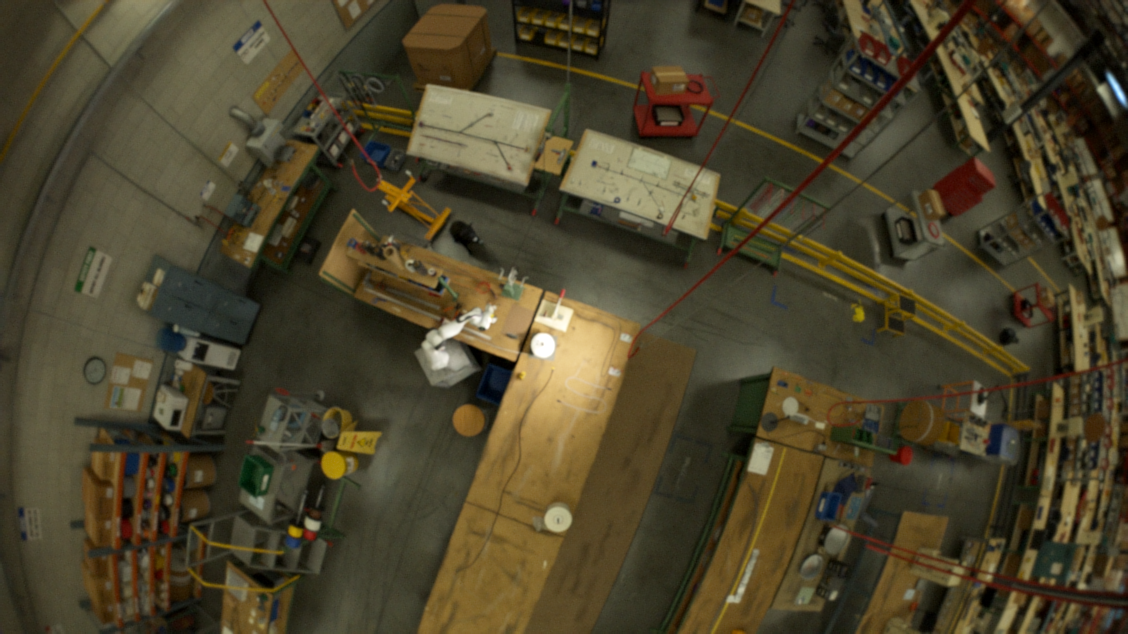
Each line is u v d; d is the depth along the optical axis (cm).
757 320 458.2
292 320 448.6
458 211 491.5
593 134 413.5
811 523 310.1
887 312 437.4
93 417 211.5
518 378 351.2
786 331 454.8
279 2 304.5
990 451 332.4
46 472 127.0
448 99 408.9
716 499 385.9
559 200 497.2
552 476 327.9
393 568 369.9
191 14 203.7
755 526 312.0
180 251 322.0
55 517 122.9
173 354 330.2
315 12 367.2
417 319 364.3
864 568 361.6
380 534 381.3
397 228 484.5
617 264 474.6
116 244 226.8
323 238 480.4
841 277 476.9
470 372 423.4
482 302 369.8
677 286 468.4
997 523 336.9
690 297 464.9
